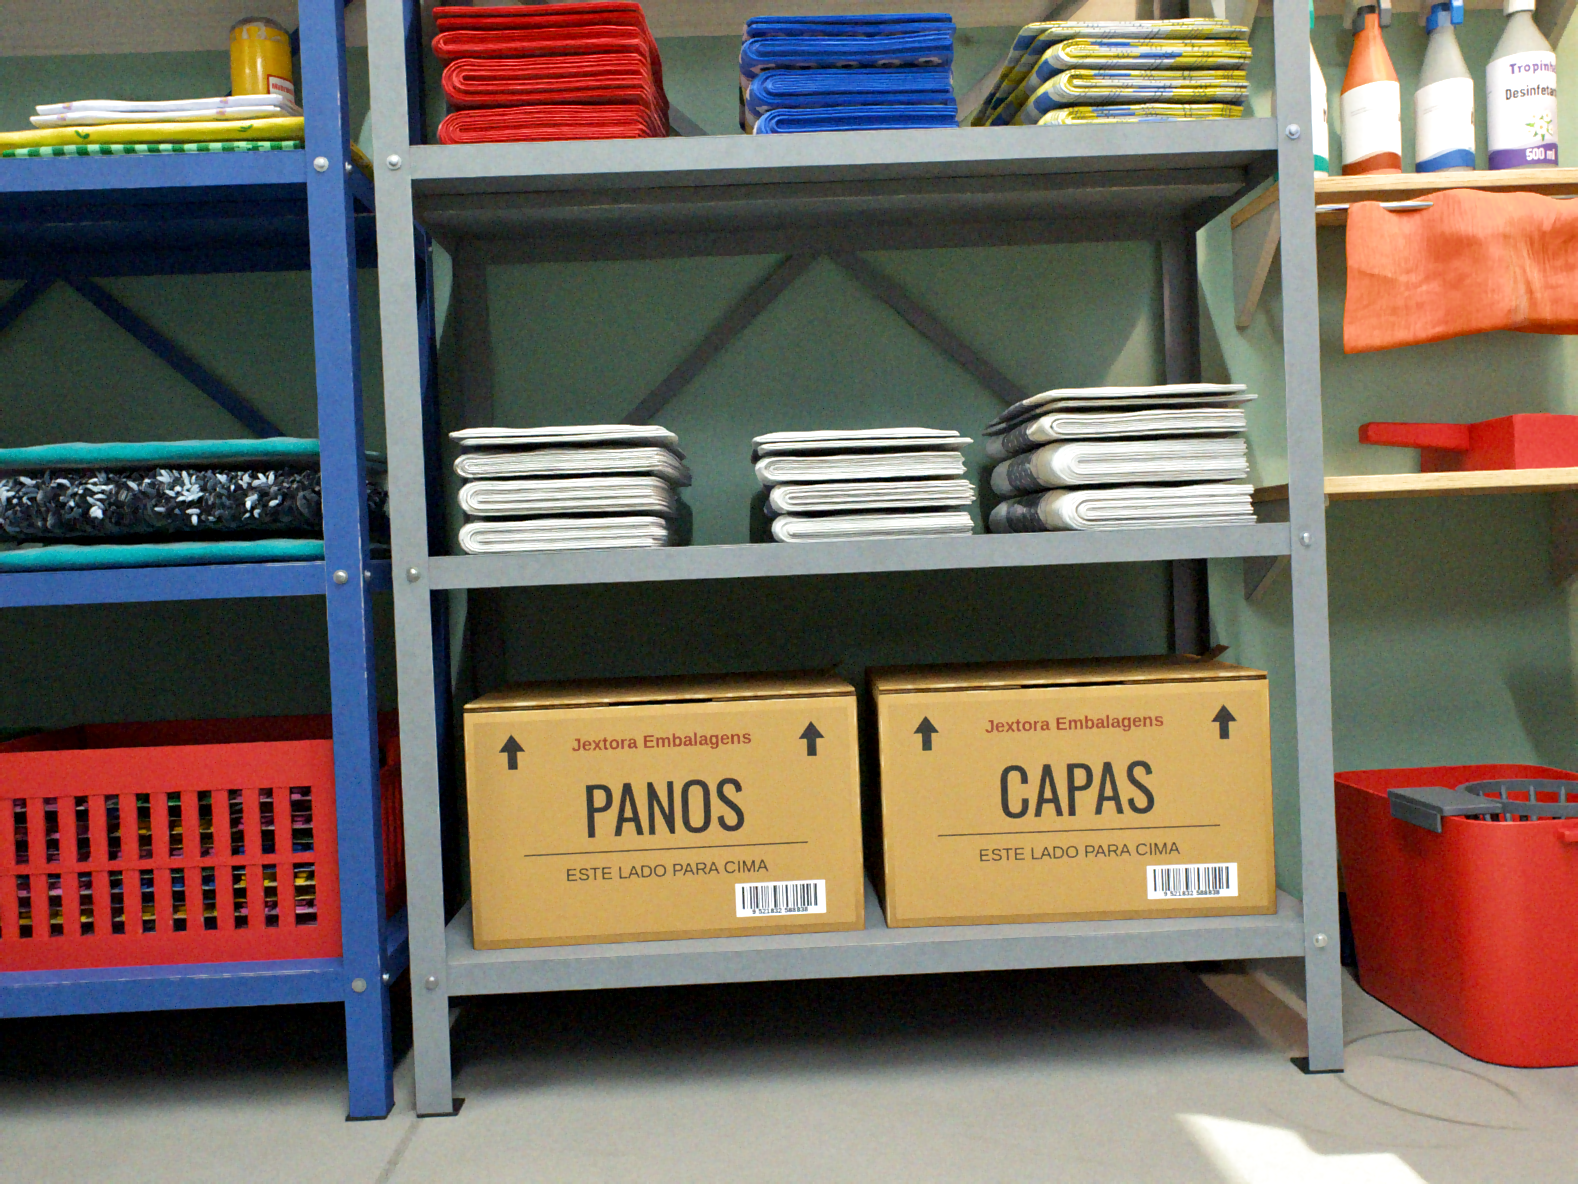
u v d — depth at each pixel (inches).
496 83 55.88
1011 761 58.15
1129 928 56.91
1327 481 62.15
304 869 59.31
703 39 71.72
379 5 54.99
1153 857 58.16
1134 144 55.88
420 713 55.50
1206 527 56.22
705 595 72.21
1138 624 72.76
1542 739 73.36
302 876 59.62
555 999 70.58
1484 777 69.42
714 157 55.50
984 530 72.49
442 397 71.72
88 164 54.93
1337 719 73.09
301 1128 55.24
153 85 71.11
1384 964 64.10
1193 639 71.97
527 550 56.44
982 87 71.32
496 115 56.19
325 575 55.42
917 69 56.96
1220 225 72.51
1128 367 72.52
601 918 57.72
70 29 70.97
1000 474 66.48
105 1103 58.87
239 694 71.74
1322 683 56.33
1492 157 69.58
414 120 70.59
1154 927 56.91
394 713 68.72
